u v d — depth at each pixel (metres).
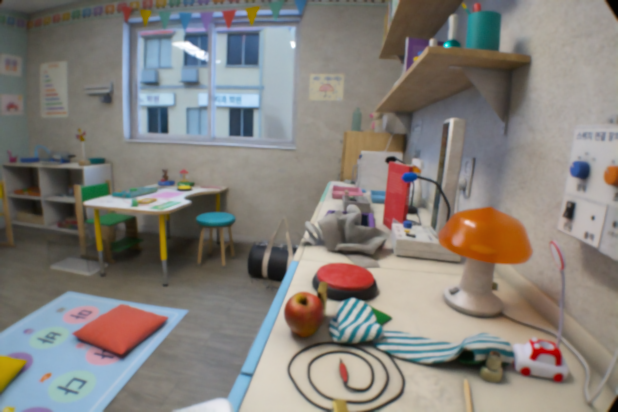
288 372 0.385
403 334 0.470
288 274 0.688
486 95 0.761
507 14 0.750
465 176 1.010
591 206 0.395
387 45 1.744
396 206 1.012
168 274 2.345
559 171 0.542
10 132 3.015
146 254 2.700
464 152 1.055
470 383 0.373
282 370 0.392
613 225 0.349
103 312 1.758
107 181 2.716
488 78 0.752
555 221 0.545
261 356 0.417
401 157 1.847
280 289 0.618
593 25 0.425
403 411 0.332
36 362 1.274
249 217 3.063
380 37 2.567
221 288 2.183
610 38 0.385
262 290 2.187
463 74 0.837
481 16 0.670
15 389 1.081
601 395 0.322
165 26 2.767
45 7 2.848
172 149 3.032
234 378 1.358
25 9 2.774
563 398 0.333
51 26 2.949
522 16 0.673
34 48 3.029
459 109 1.125
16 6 2.619
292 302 0.452
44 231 3.035
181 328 1.695
